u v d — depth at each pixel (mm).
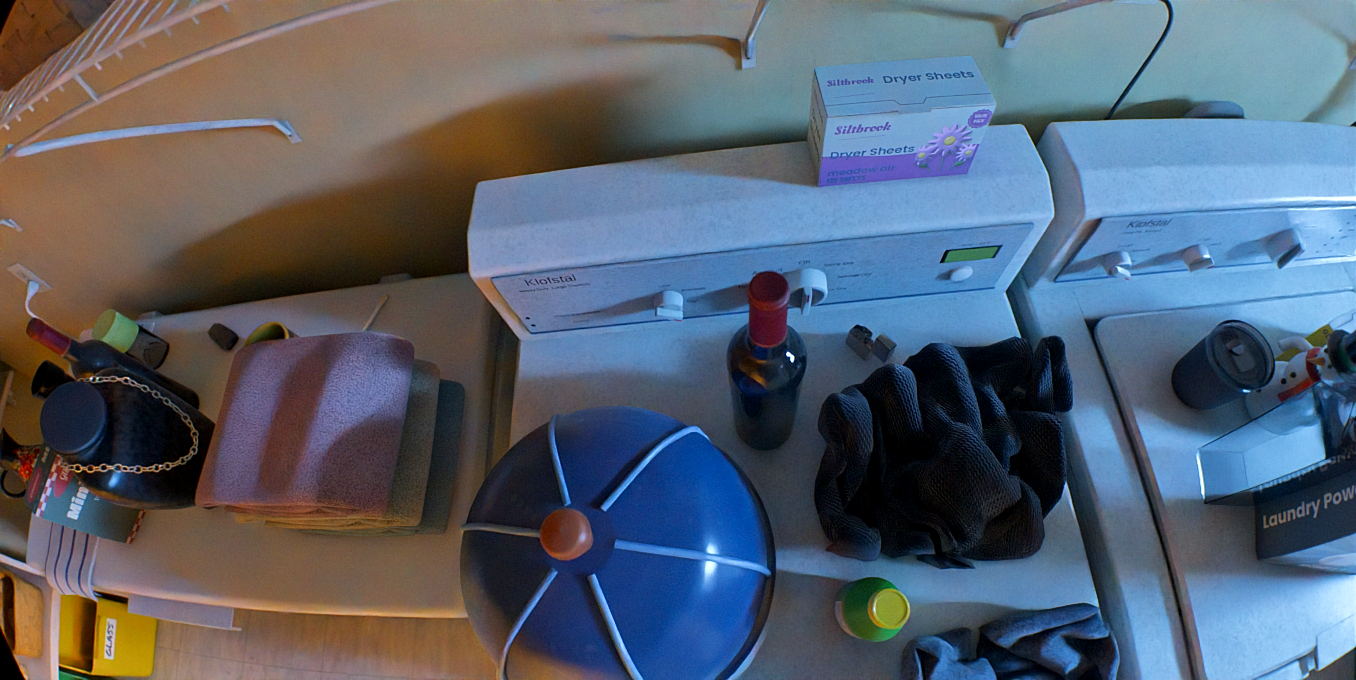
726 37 656
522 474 483
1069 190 607
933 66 540
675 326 762
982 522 523
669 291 673
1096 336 687
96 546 756
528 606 425
